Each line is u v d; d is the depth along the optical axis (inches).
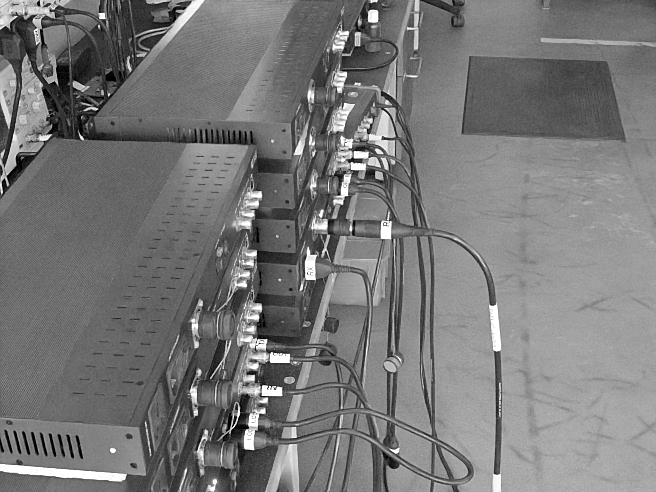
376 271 61.47
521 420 84.56
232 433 37.89
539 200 118.14
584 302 99.56
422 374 80.28
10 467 28.01
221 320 30.83
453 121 138.43
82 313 30.41
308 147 47.81
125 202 36.56
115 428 25.95
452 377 89.82
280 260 46.68
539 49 162.64
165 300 30.93
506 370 90.49
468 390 88.19
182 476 31.54
